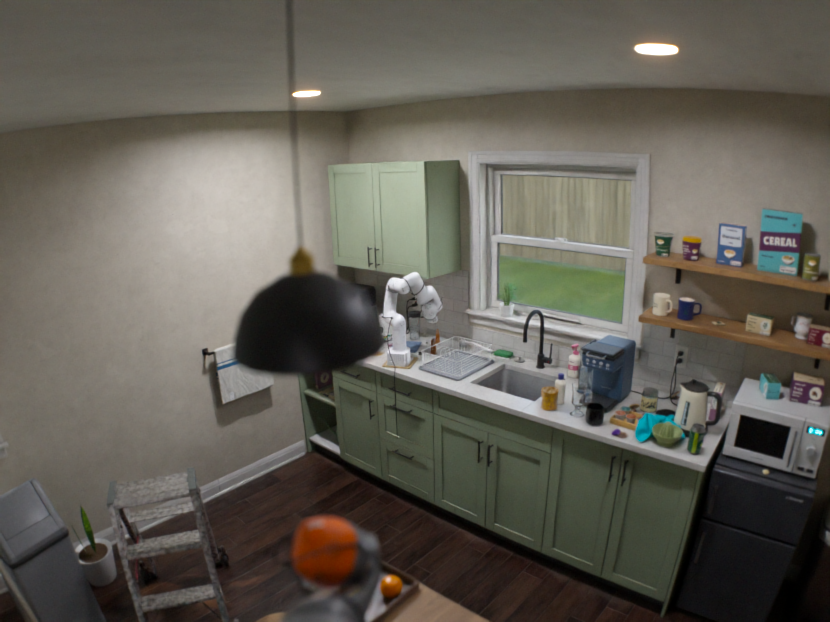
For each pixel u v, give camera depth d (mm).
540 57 1770
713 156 2252
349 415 3611
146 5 886
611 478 2370
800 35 1019
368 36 1423
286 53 1569
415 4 1112
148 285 2939
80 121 2389
